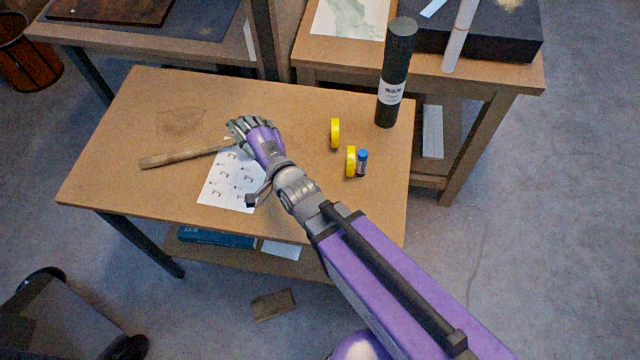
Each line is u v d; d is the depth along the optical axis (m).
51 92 2.222
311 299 1.612
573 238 1.727
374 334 0.553
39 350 1.413
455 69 1.132
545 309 1.576
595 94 2.147
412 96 1.898
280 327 1.558
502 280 1.639
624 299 1.591
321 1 1.298
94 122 2.106
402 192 0.976
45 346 1.419
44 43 2.157
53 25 1.291
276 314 1.571
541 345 1.509
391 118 1.041
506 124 2.053
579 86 2.178
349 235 0.561
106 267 1.696
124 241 1.755
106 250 1.735
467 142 1.424
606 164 1.918
